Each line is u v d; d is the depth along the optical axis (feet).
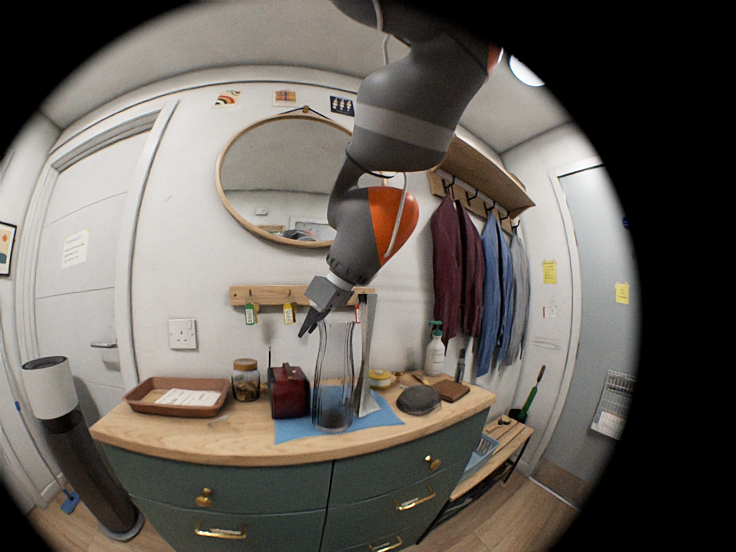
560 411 1.424
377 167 0.689
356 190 0.993
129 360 1.582
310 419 1.240
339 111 1.686
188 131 1.460
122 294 1.517
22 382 1.108
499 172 1.454
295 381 1.242
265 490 0.926
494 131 1.648
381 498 1.084
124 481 0.777
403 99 0.341
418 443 1.061
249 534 0.957
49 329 1.533
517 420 2.278
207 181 1.599
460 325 2.091
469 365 2.312
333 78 1.596
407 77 0.266
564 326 1.654
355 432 1.072
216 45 0.783
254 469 0.901
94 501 1.011
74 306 1.637
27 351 1.212
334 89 1.632
